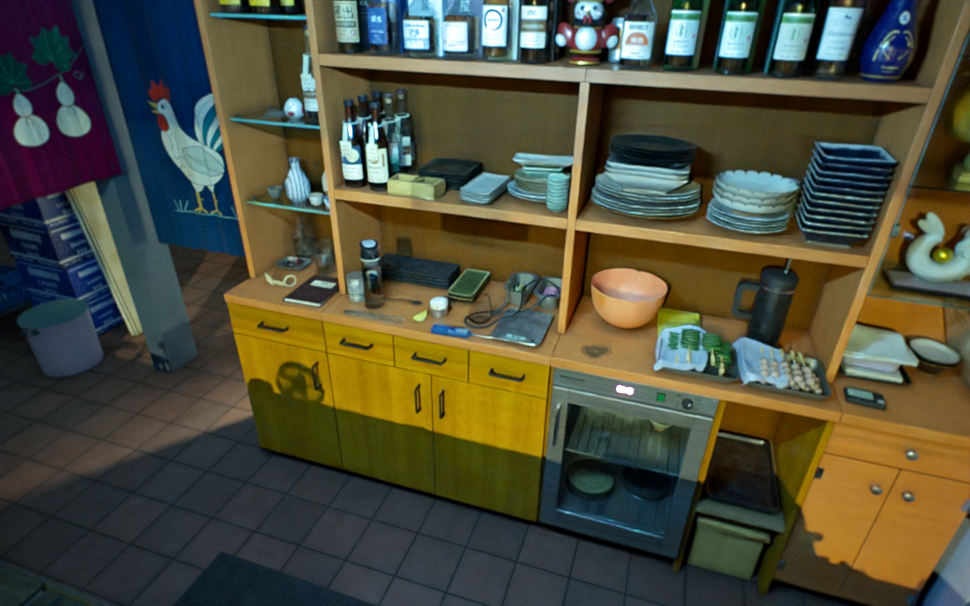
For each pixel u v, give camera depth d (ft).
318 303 6.833
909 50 4.434
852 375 5.719
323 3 5.740
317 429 7.746
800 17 4.527
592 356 6.028
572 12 5.816
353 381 7.104
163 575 6.788
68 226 10.427
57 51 7.416
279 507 7.713
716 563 6.917
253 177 7.130
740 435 7.466
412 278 7.376
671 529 6.541
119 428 9.026
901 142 4.812
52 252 10.342
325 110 6.079
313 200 6.885
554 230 6.969
